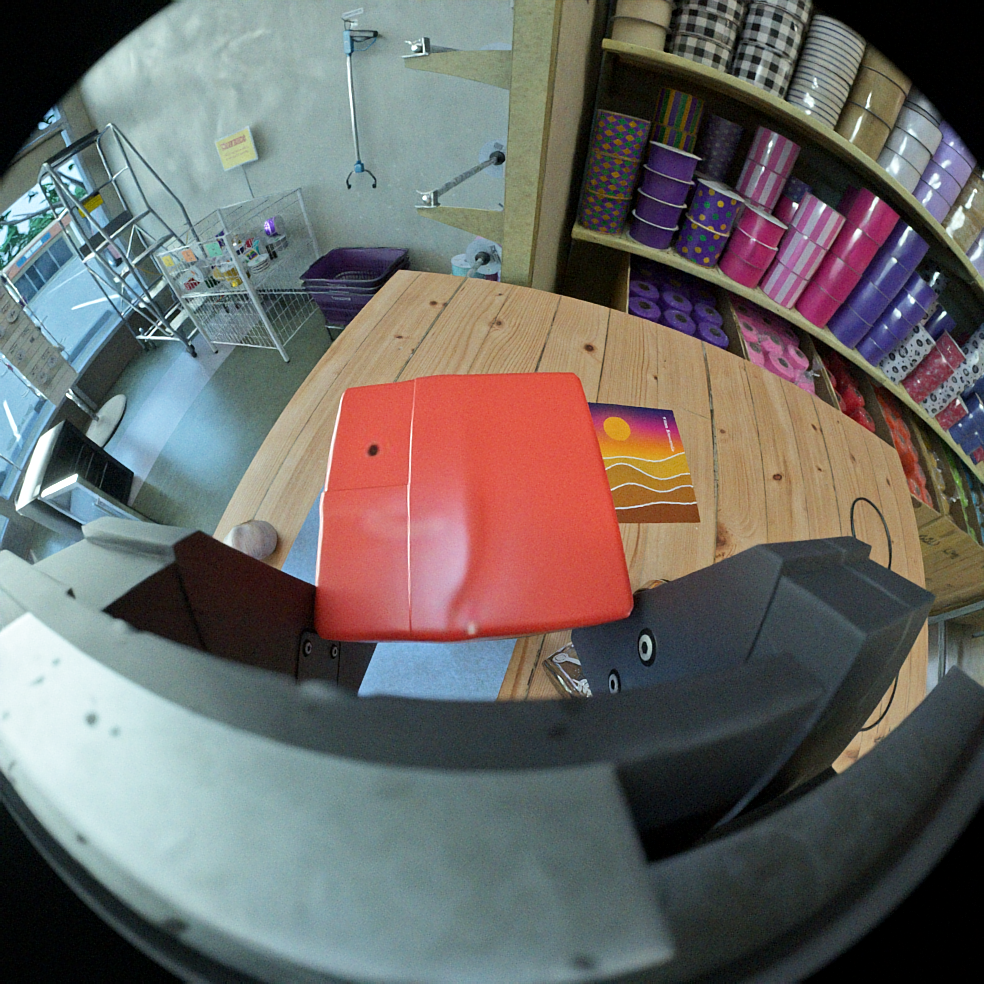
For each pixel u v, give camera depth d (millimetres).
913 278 325
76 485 648
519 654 271
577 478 78
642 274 794
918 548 307
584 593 66
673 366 427
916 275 312
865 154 182
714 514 331
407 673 258
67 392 1042
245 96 597
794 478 356
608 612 65
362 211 1239
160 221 1118
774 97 209
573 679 207
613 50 262
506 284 494
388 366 407
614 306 897
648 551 313
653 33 206
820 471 364
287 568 291
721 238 567
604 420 377
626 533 320
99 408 1513
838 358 749
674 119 415
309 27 361
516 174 350
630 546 315
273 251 1183
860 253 377
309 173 1044
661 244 652
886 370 569
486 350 421
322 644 66
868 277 425
